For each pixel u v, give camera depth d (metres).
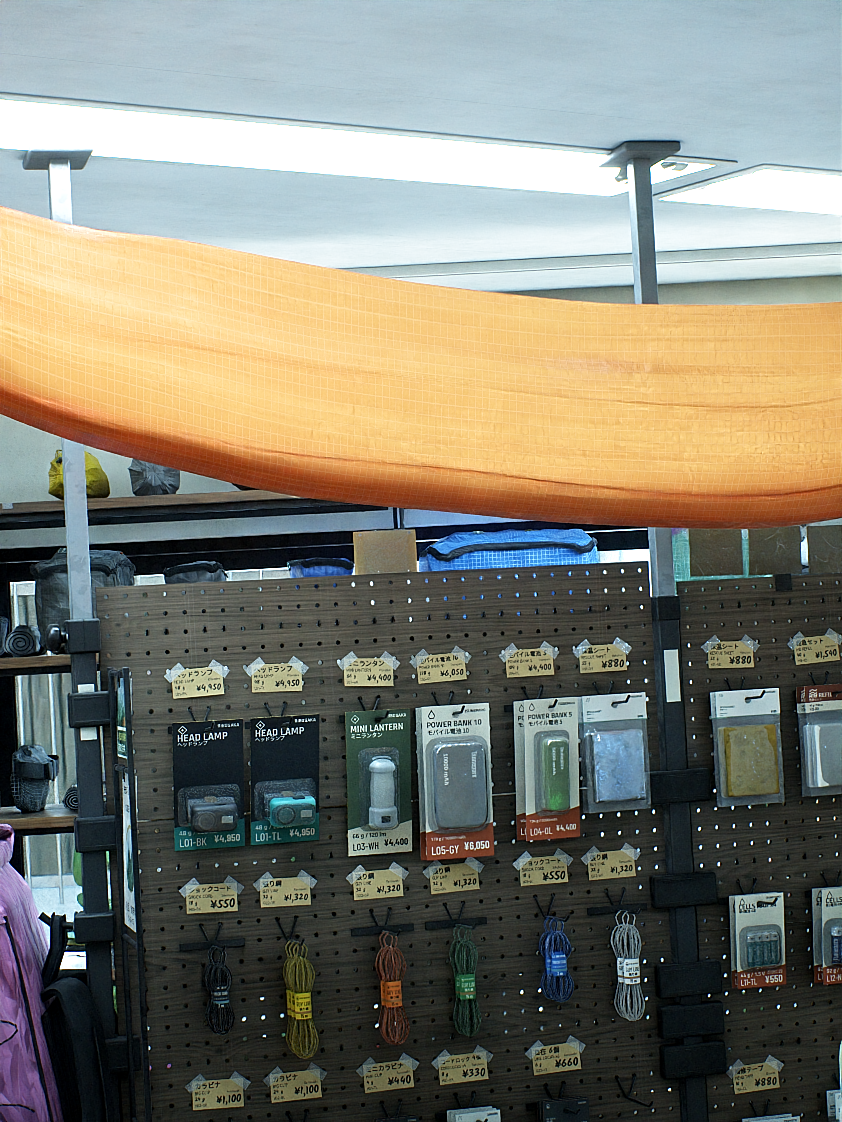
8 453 4.456
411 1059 3.066
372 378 2.308
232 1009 2.958
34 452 4.458
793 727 3.224
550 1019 3.118
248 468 2.312
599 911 3.135
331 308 2.299
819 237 4.054
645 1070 3.149
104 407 2.265
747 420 2.406
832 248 4.118
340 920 3.050
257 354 2.280
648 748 3.169
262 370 2.280
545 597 3.140
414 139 3.100
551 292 4.510
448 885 3.088
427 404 2.329
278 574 8.535
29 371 2.243
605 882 3.145
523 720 3.093
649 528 3.190
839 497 2.460
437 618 3.101
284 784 3.004
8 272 2.217
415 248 3.934
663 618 3.166
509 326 2.346
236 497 4.101
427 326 2.322
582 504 2.398
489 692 3.115
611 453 2.382
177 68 2.606
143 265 2.249
